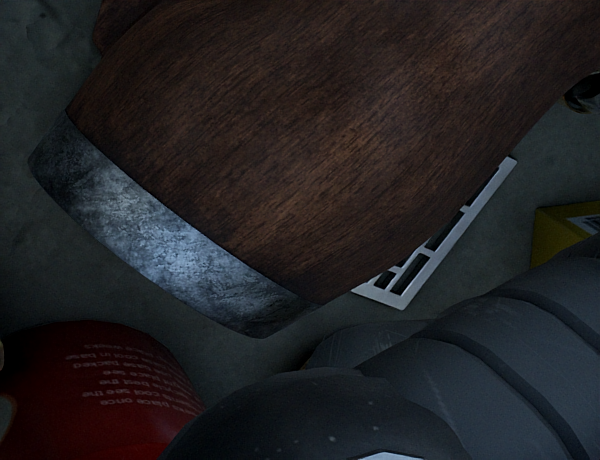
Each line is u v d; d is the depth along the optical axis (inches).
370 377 4.05
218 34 14.88
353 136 14.52
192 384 20.23
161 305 20.35
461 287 22.43
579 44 15.86
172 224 14.61
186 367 20.96
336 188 14.60
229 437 3.79
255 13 15.04
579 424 3.98
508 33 15.12
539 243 22.35
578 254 4.89
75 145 15.28
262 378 21.60
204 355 21.00
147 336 20.21
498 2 14.99
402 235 15.56
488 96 15.25
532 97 15.83
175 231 14.62
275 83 14.45
